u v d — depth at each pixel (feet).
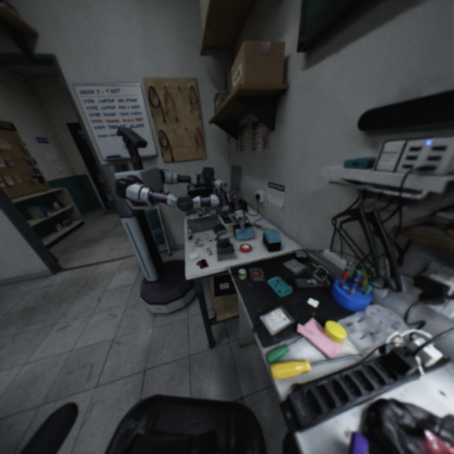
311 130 2.252
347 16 1.574
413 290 1.404
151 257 4.394
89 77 4.506
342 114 1.795
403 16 1.217
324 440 1.016
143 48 4.527
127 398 3.033
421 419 1.019
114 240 9.038
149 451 1.490
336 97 1.825
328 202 2.195
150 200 2.957
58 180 11.231
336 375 1.214
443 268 1.204
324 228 2.347
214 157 6.286
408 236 1.053
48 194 10.230
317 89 2.042
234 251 2.946
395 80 1.325
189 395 3.002
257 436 1.599
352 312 1.741
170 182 4.174
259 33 3.016
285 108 2.694
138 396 3.046
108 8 4.069
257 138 3.849
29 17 3.832
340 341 1.469
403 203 1.419
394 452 0.911
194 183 4.371
